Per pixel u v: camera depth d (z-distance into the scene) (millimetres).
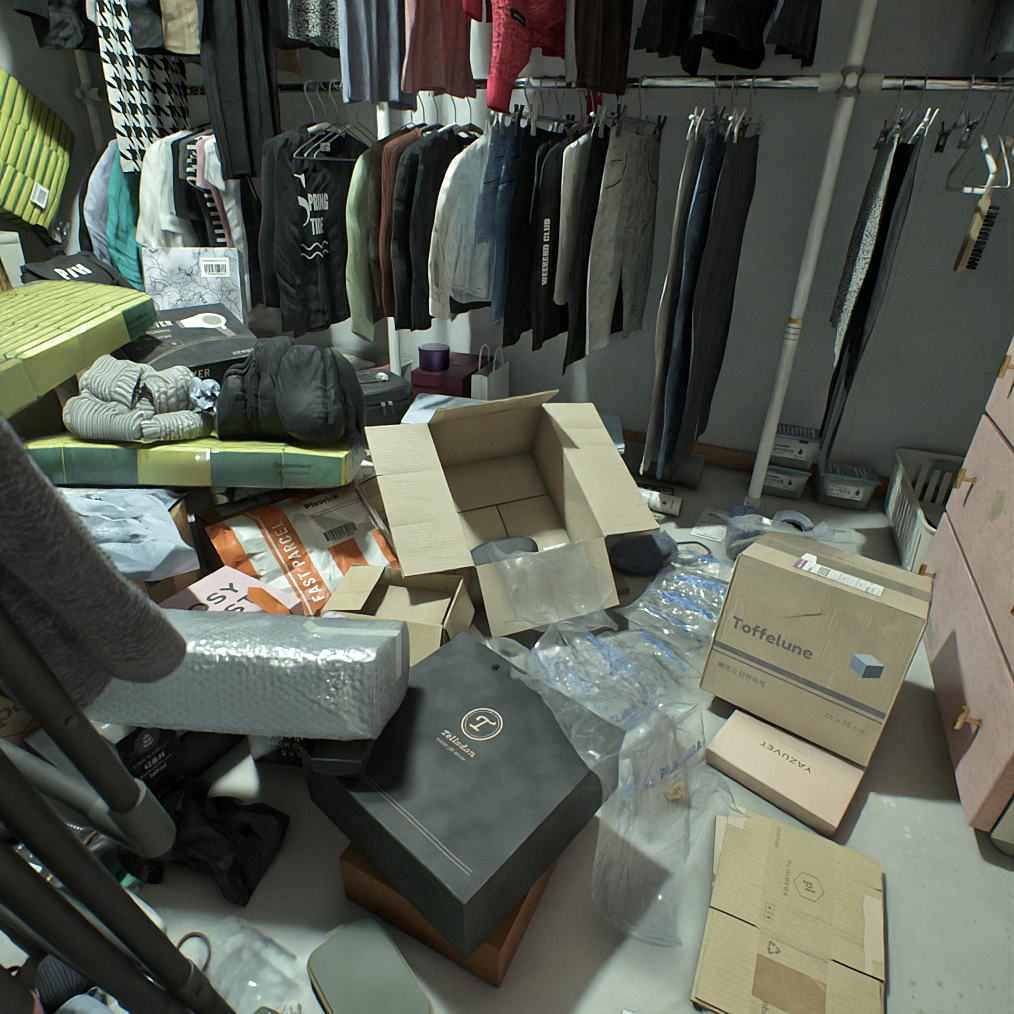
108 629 318
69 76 1950
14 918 564
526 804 703
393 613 1134
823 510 1758
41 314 1281
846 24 1428
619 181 1375
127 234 1833
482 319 2103
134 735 788
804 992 696
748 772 940
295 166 1633
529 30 1276
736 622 1021
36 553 280
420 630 1058
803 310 1445
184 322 1565
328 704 706
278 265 1663
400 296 1548
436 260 1434
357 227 1540
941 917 789
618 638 1255
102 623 315
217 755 966
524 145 1379
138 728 791
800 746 985
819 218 1352
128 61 1642
